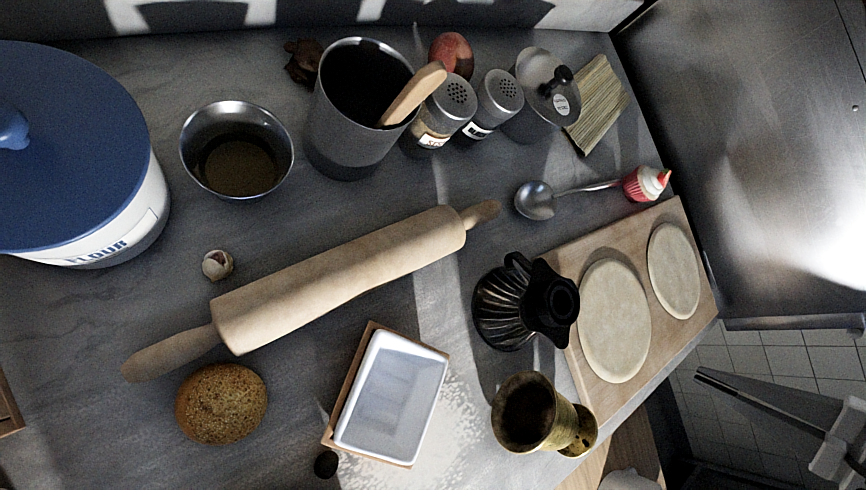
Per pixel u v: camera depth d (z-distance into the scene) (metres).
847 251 0.534
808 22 0.483
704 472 1.895
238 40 0.364
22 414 0.246
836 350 1.246
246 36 0.368
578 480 0.702
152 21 0.311
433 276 0.427
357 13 0.411
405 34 0.465
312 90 0.394
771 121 0.561
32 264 0.262
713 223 0.694
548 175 0.544
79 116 0.205
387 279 0.355
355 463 0.354
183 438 0.292
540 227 0.518
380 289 0.395
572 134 0.574
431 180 0.446
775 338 1.410
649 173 0.589
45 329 0.260
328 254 0.331
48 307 0.263
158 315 0.298
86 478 0.257
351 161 0.346
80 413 0.262
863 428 0.200
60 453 0.252
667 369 0.612
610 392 0.510
